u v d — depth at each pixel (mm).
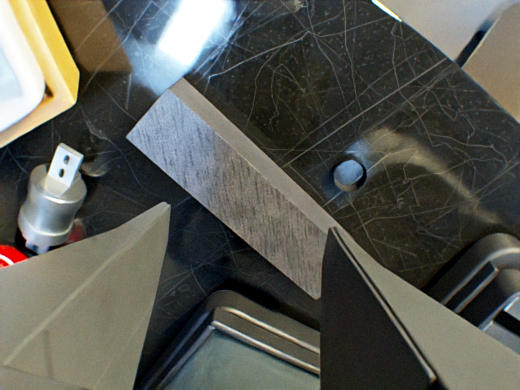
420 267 217
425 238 209
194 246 217
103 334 71
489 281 184
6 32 126
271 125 188
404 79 175
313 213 187
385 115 183
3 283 57
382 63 173
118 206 209
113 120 190
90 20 169
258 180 172
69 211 185
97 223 214
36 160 200
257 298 230
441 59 170
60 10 167
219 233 213
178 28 171
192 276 226
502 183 194
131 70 179
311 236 182
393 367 63
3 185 208
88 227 216
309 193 201
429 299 76
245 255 218
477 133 184
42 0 158
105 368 74
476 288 187
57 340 52
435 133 185
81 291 61
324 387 97
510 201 198
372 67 174
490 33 812
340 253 102
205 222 211
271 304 232
